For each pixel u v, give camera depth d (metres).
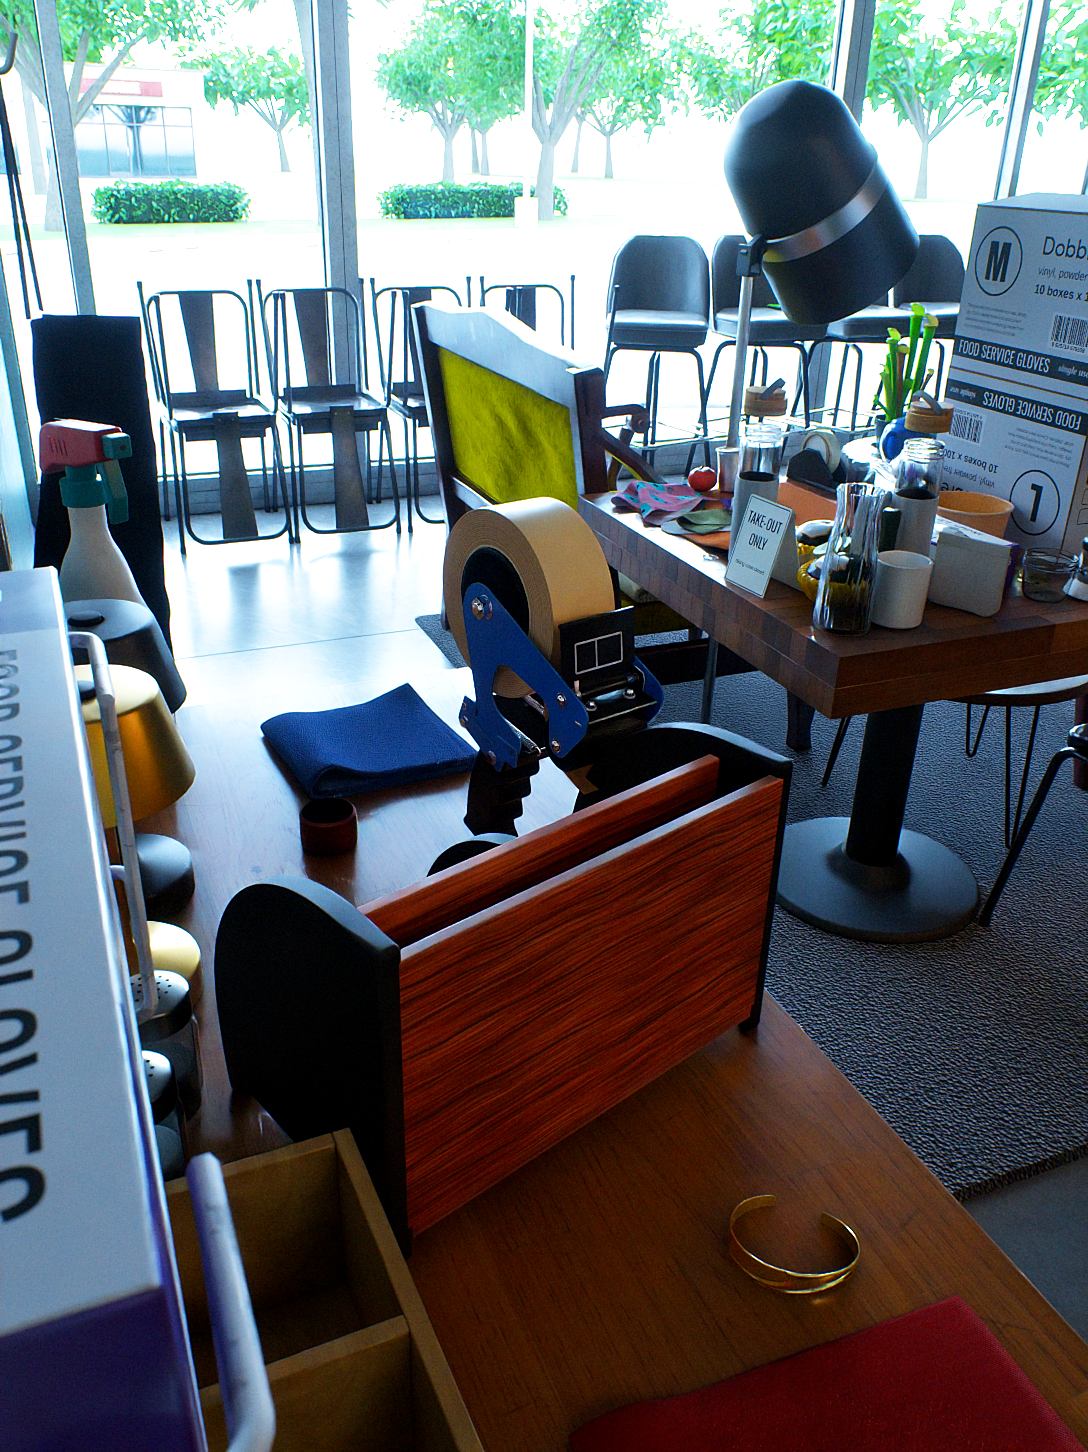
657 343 4.710
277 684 3.314
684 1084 0.670
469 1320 0.532
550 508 0.760
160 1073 0.551
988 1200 1.737
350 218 4.545
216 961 0.620
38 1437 0.120
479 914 0.516
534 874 0.590
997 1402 0.498
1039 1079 1.951
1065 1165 1.801
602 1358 0.517
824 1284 0.546
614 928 0.578
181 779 0.651
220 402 4.525
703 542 2.046
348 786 0.950
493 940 0.519
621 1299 0.544
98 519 0.900
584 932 0.563
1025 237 1.971
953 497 2.138
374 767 0.973
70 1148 0.135
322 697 1.123
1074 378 1.920
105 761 0.612
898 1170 0.617
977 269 2.082
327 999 0.525
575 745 0.731
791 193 2.201
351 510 4.462
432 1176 0.550
